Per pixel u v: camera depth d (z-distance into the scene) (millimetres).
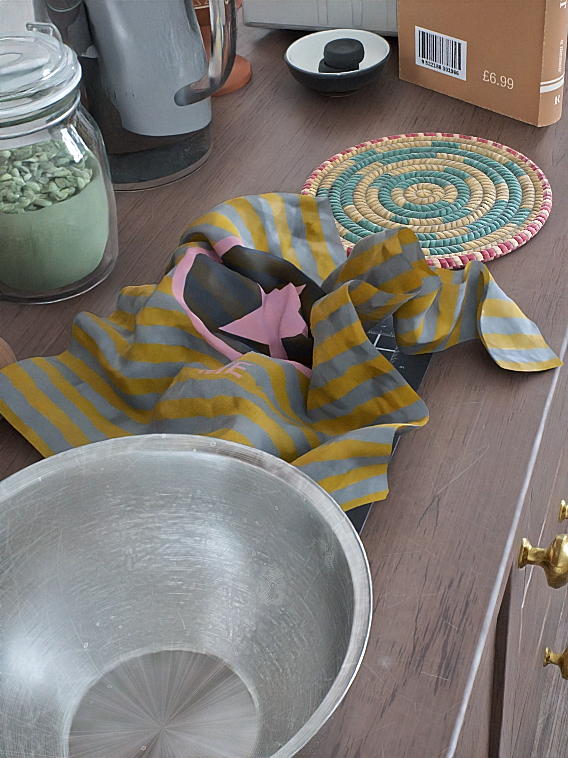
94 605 502
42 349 681
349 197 772
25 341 689
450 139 822
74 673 491
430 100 884
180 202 798
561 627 1367
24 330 697
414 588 520
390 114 872
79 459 484
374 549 540
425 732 463
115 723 476
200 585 505
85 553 501
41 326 699
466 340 655
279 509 475
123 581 506
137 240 765
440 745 458
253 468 474
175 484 494
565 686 1304
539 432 592
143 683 490
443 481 571
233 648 495
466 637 497
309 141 850
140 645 504
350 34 926
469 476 572
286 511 472
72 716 480
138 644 503
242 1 899
